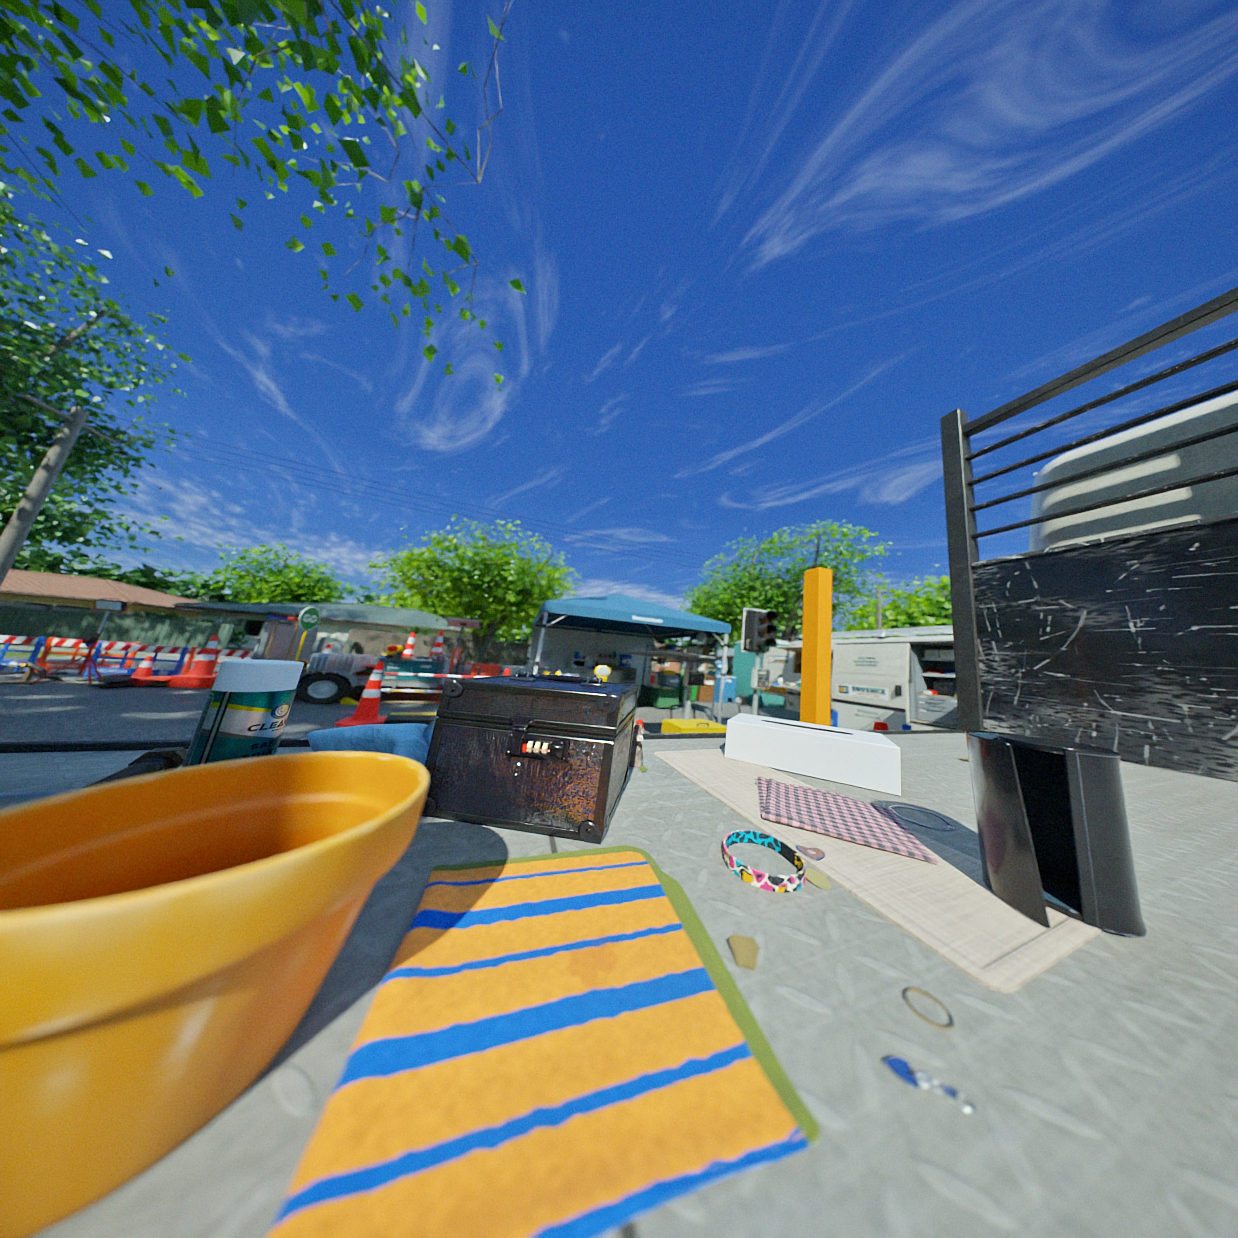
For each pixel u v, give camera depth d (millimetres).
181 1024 96
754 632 3764
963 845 337
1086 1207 105
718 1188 104
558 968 169
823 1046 146
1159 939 225
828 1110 124
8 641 4867
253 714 328
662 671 6162
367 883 129
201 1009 98
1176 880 301
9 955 75
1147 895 274
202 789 170
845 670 4815
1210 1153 120
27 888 121
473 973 163
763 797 414
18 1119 81
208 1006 99
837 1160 112
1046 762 296
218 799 174
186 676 4736
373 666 4784
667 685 6723
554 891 224
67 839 133
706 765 535
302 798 192
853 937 208
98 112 3536
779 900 236
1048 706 963
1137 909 227
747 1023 150
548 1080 125
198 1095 103
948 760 703
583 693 320
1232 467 775
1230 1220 105
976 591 1167
